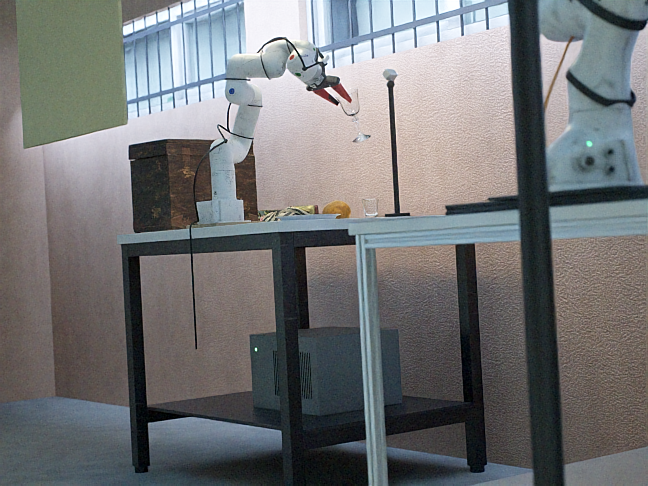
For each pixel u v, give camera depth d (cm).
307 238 365.0
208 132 561.1
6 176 694.0
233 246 379.9
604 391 379.4
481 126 418.2
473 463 404.5
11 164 696.1
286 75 509.7
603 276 377.9
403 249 453.6
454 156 429.6
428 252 442.5
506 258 411.1
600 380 380.5
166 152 419.2
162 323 602.6
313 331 420.0
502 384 414.9
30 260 700.8
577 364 387.7
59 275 696.5
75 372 684.4
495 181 413.8
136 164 435.5
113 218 640.4
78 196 672.8
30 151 703.4
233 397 453.7
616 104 211.4
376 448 251.6
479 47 417.6
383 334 407.1
